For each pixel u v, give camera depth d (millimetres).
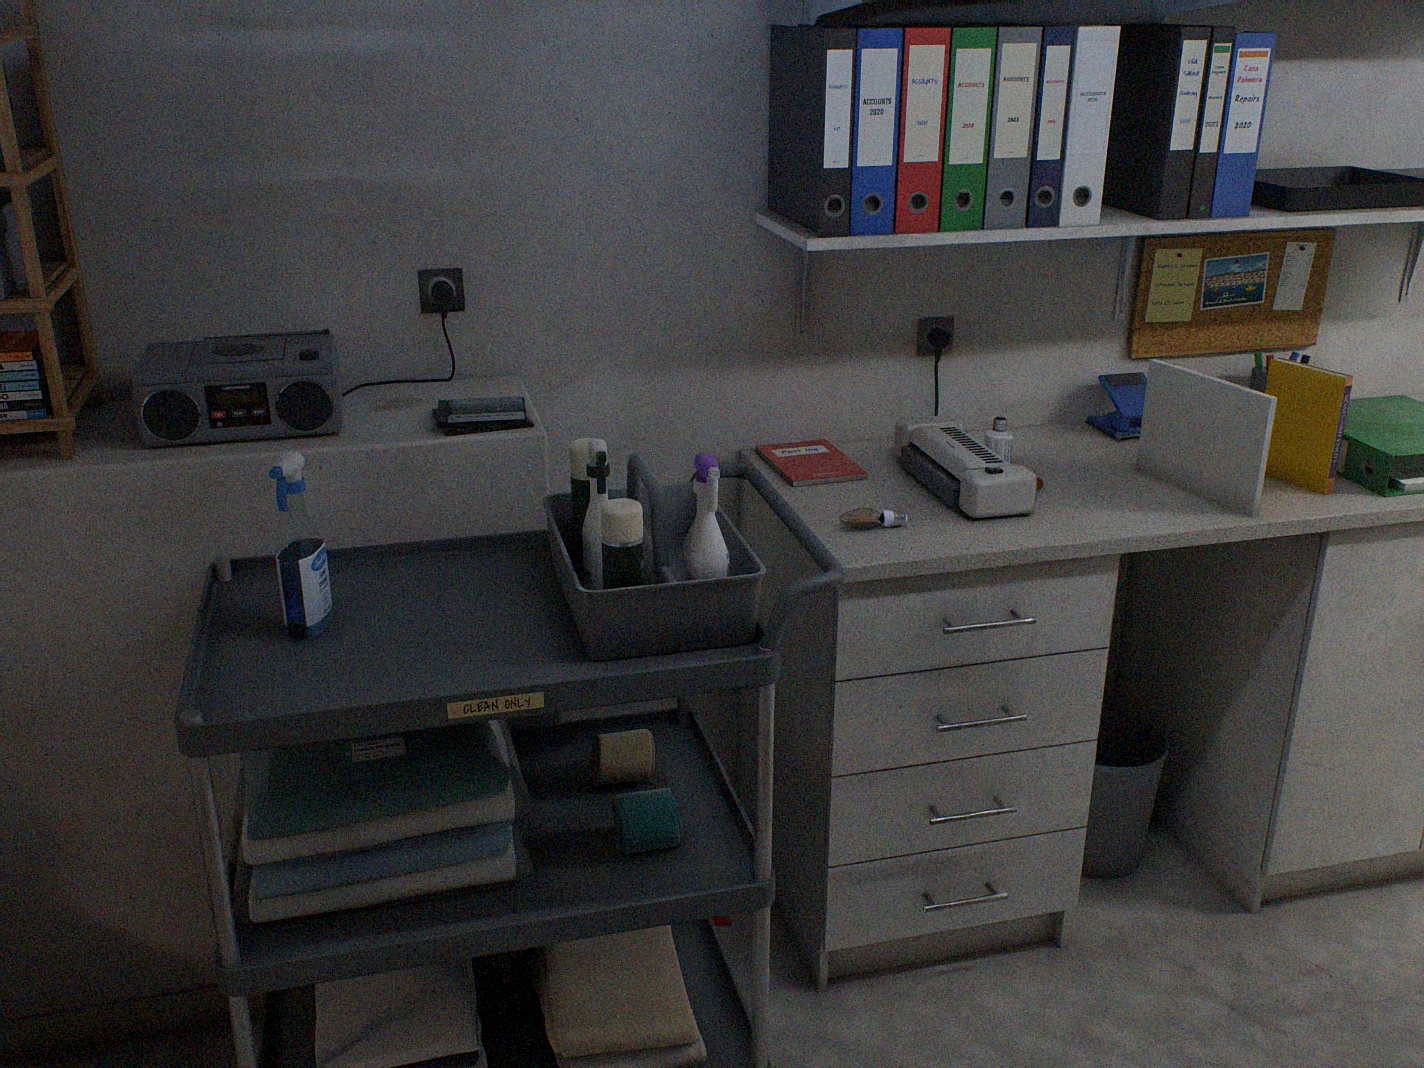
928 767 2302
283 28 2164
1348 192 2436
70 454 2013
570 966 2140
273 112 2205
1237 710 2640
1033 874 2452
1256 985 2469
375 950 1775
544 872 1961
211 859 1675
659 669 1729
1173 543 2238
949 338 2629
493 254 2377
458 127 2285
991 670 2261
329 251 2306
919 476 2440
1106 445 2652
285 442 2093
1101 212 2433
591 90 2318
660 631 1799
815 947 2442
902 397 2682
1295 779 2530
